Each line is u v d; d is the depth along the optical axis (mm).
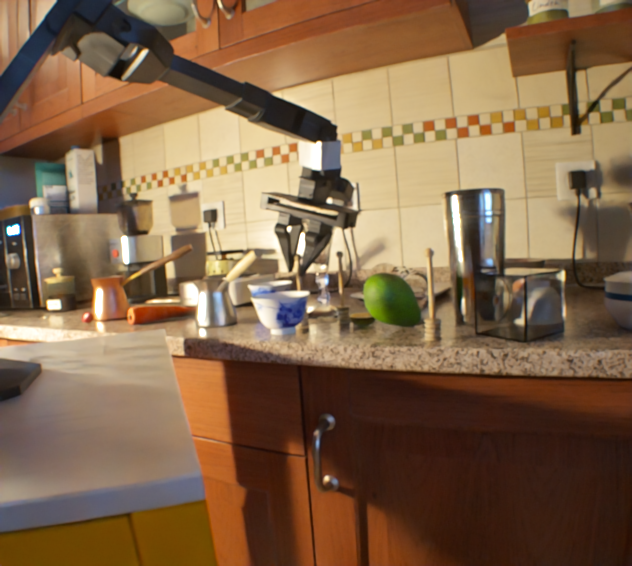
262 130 1244
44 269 1190
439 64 1003
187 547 216
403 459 566
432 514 556
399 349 519
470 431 528
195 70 495
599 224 896
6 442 255
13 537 188
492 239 574
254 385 656
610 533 459
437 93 1016
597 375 422
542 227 953
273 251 1278
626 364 407
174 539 213
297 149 1205
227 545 736
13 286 1190
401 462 568
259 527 700
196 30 926
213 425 705
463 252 587
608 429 447
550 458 483
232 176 1309
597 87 856
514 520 507
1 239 1194
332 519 627
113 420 292
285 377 630
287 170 1226
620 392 437
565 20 684
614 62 820
